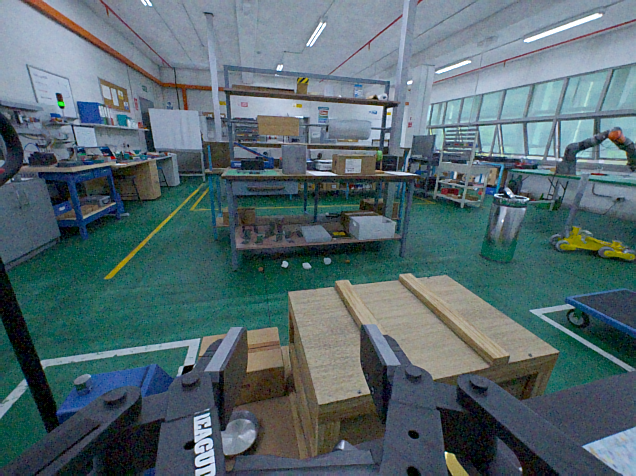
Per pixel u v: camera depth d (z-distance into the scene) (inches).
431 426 2.37
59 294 77.62
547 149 234.98
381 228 107.72
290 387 44.80
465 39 192.03
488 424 2.80
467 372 29.41
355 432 29.00
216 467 1.98
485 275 97.85
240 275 91.97
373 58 265.00
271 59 279.18
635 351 62.77
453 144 211.47
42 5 133.23
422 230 147.74
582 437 14.18
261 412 40.27
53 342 59.67
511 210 102.63
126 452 2.84
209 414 2.49
